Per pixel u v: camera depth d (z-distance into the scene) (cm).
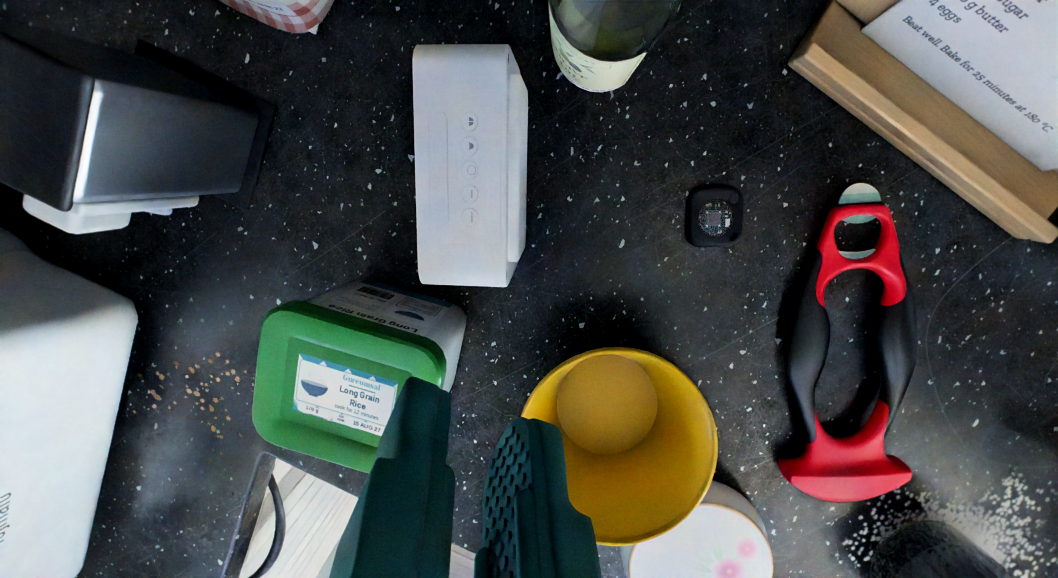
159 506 42.2
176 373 39.3
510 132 25.9
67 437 34.2
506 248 26.5
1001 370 34.3
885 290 32.8
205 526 42.3
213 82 33.7
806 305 32.6
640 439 37.0
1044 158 29.3
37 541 35.4
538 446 11.2
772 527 38.3
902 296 31.9
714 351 35.6
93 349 33.3
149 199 28.1
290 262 36.5
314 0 30.7
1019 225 30.3
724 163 32.8
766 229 33.5
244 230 36.3
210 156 30.8
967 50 26.5
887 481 34.0
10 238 35.7
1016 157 30.2
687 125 32.4
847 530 37.8
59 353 30.9
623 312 35.5
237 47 33.5
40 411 31.3
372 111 33.7
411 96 33.3
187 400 39.7
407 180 34.6
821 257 32.1
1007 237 32.4
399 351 25.5
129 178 25.5
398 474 8.8
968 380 34.6
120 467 41.7
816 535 38.1
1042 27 23.4
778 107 31.8
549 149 33.4
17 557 34.2
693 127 32.4
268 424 27.0
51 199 22.4
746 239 33.7
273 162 35.0
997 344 33.9
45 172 22.1
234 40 33.4
